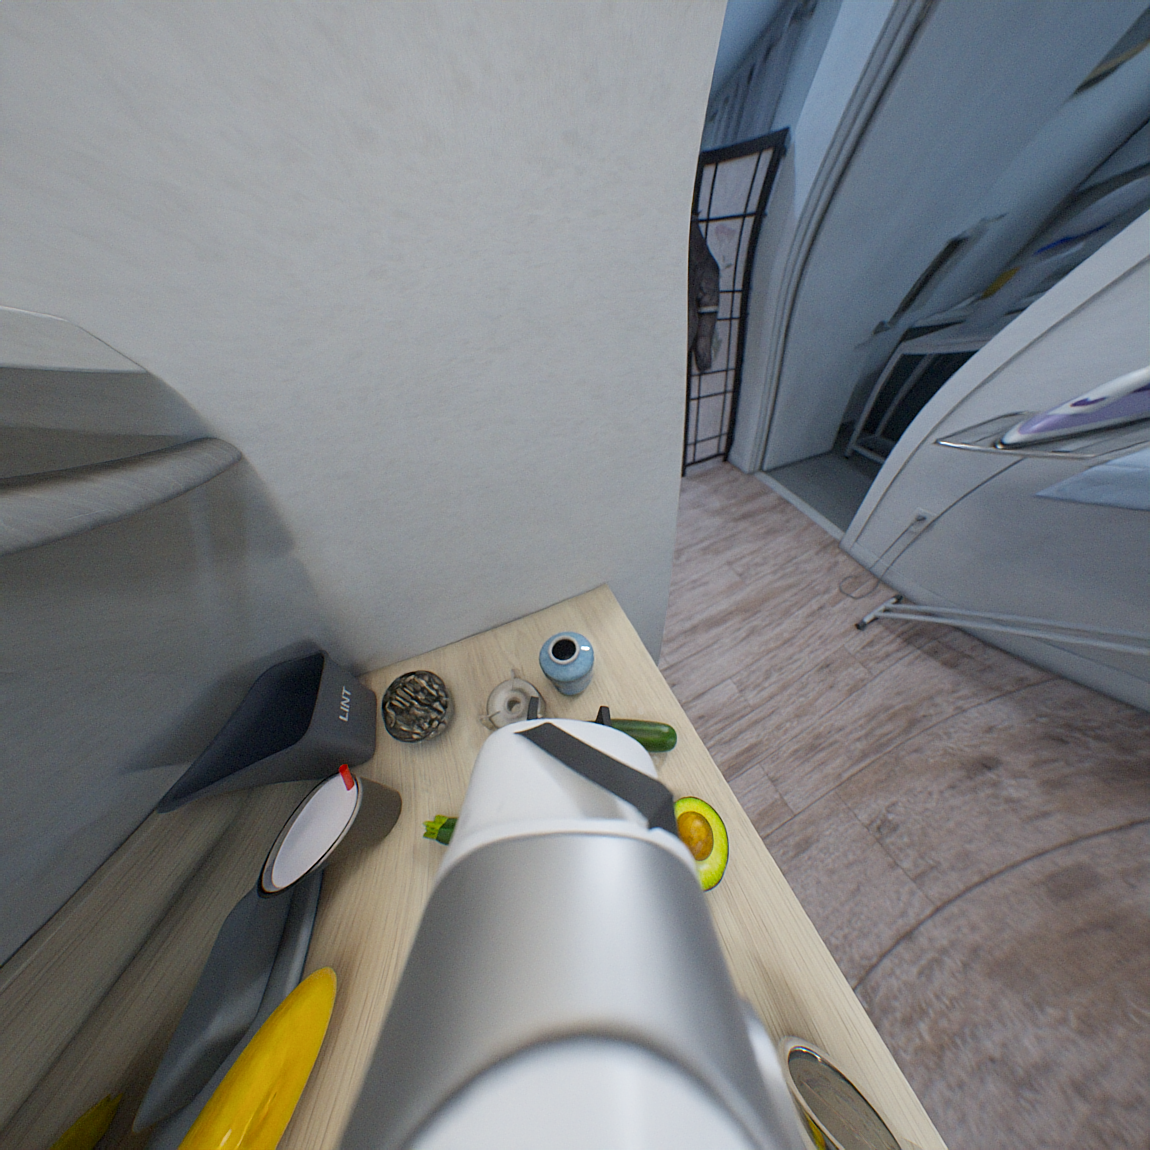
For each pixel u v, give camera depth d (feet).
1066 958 2.523
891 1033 2.305
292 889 0.995
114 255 0.617
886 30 3.511
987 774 3.032
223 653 1.220
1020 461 3.096
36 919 1.006
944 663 3.709
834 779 3.018
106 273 0.625
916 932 2.493
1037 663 3.676
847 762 3.104
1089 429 2.556
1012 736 3.229
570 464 1.352
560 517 1.509
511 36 0.617
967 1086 2.265
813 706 3.597
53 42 0.546
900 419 7.445
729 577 5.409
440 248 0.725
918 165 4.207
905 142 4.002
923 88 3.798
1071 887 2.694
